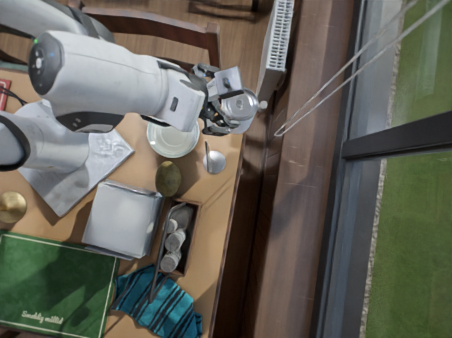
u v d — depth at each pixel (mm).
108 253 605
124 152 662
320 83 833
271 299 798
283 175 818
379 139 574
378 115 819
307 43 840
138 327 657
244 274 1382
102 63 267
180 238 591
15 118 471
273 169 1041
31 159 513
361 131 770
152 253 667
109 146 663
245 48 1454
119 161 661
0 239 663
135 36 1456
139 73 305
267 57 883
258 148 1425
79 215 671
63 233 669
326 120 827
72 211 672
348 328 783
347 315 783
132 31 649
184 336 634
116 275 660
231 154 680
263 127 1431
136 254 617
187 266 631
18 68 975
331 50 839
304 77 834
